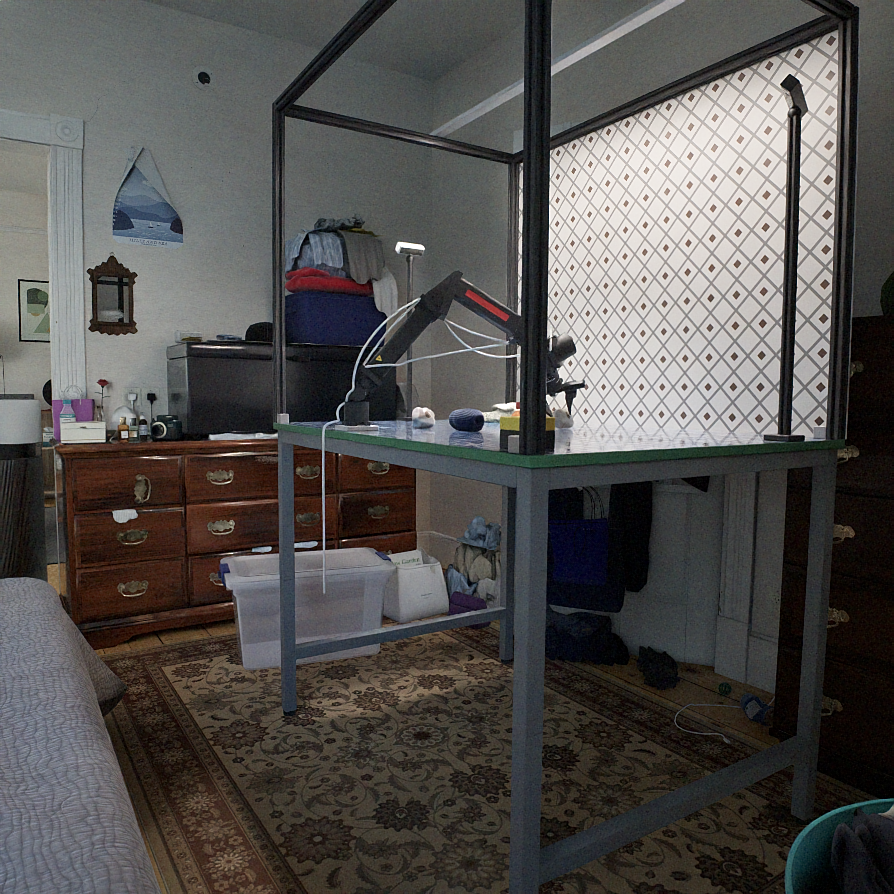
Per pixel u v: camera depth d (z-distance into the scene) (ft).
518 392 8.312
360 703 7.365
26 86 9.439
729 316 5.829
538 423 3.524
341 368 10.706
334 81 11.934
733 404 5.828
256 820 5.289
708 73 5.781
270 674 8.092
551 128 8.666
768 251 5.498
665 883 4.615
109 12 9.933
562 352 5.785
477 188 11.975
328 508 10.494
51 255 9.780
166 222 10.598
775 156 5.407
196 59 10.659
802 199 5.236
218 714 7.052
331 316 10.700
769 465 4.612
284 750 6.363
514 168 8.098
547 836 5.134
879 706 5.433
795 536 5.992
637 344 6.708
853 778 5.774
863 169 6.709
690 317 6.169
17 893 2.180
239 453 9.702
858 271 6.801
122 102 10.132
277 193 6.664
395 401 11.271
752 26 7.607
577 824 5.283
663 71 8.645
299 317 10.649
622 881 4.641
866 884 1.829
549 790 5.751
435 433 5.286
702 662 8.383
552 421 3.874
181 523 9.251
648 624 8.612
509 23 10.858
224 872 4.689
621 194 6.806
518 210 8.169
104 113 10.011
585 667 8.394
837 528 5.677
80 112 9.838
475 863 4.827
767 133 5.455
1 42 9.229
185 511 9.399
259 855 4.877
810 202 5.183
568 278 7.501
